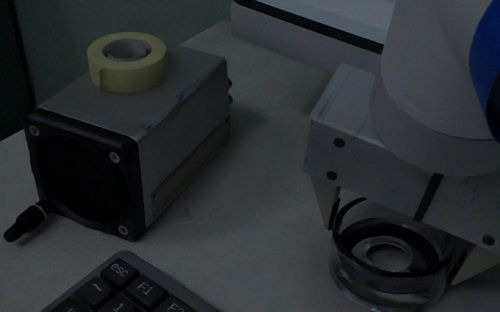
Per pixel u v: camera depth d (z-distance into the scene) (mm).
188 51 545
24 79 1078
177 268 475
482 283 468
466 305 453
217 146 570
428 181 359
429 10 265
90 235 499
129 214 476
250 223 510
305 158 394
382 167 368
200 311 421
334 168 389
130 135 454
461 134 301
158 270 448
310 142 380
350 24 450
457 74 275
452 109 290
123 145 447
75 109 479
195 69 524
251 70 680
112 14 891
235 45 719
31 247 490
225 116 568
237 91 650
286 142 588
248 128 604
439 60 275
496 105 247
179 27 824
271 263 479
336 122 362
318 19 464
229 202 528
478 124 294
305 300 454
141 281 432
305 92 650
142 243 493
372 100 339
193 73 519
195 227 506
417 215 383
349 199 532
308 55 484
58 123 464
